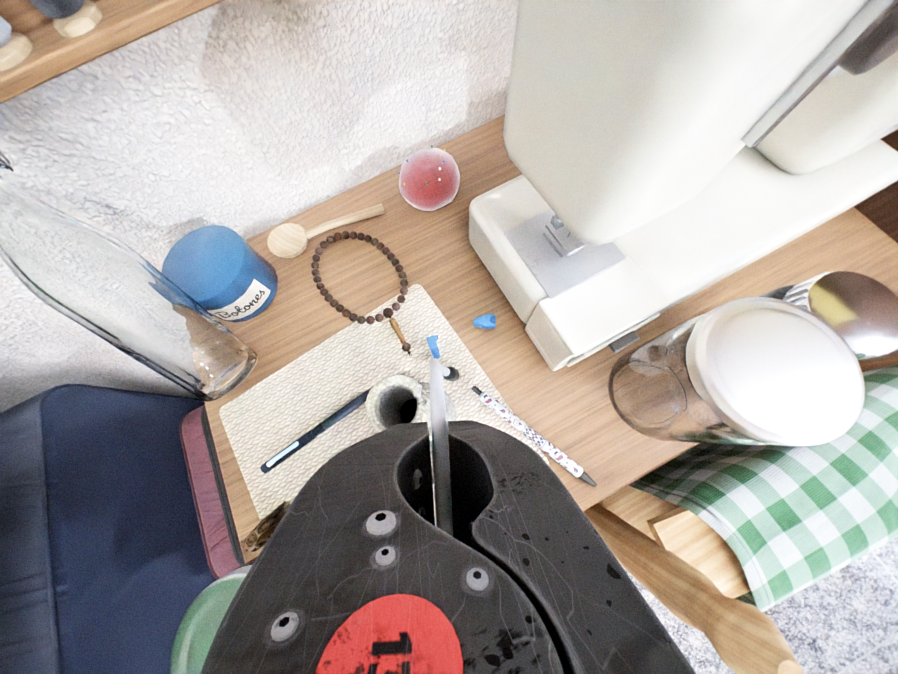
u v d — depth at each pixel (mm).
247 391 319
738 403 157
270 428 304
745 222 244
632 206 133
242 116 286
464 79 355
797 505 208
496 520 58
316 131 329
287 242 370
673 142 103
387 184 387
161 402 542
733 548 202
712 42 77
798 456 222
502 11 312
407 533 56
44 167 250
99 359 459
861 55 102
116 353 465
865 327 173
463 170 382
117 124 250
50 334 384
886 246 302
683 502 232
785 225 240
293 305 348
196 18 221
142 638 358
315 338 333
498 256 272
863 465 211
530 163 167
